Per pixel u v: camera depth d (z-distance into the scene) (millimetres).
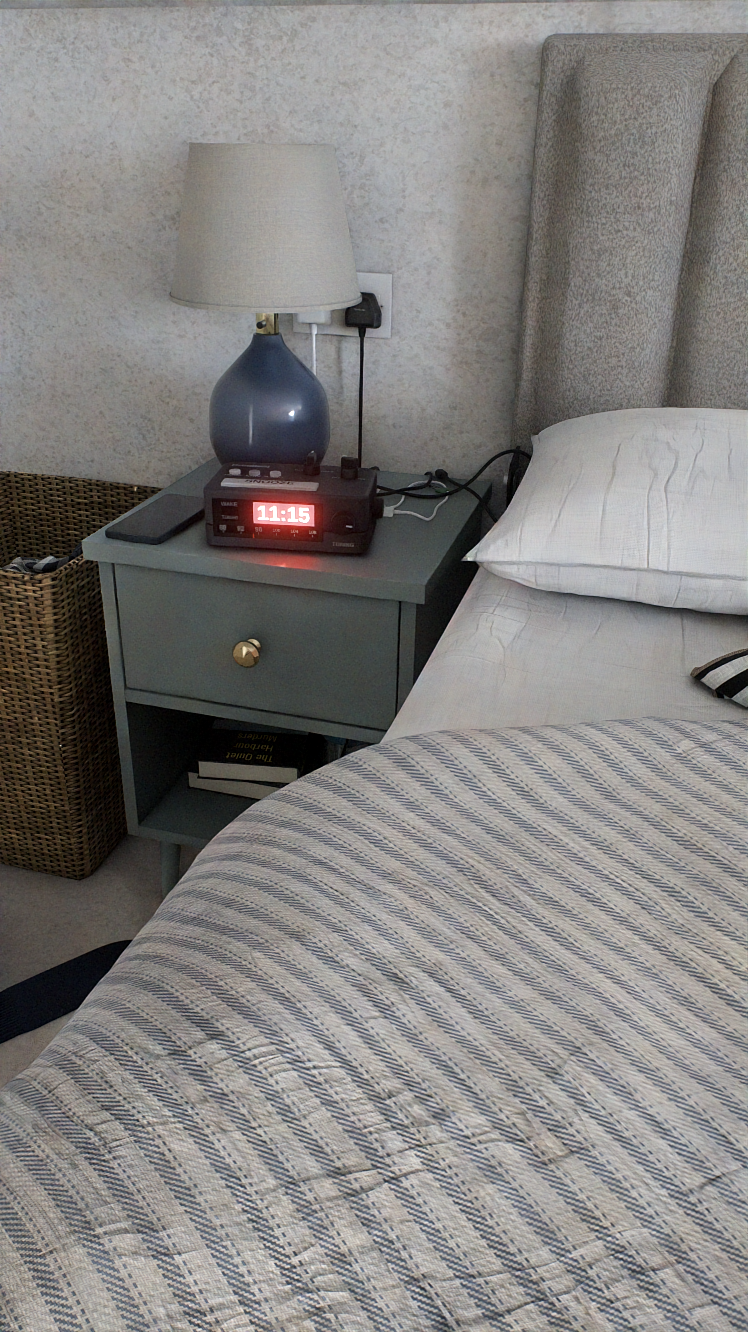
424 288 1416
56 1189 360
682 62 1164
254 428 1305
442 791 569
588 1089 393
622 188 1220
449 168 1342
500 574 924
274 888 505
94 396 1630
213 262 1199
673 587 895
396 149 1350
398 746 608
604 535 894
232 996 435
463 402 1469
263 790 1461
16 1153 381
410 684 1193
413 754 596
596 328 1296
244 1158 366
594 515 903
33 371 1642
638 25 1217
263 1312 320
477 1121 382
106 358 1596
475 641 883
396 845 532
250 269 1190
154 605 1248
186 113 1405
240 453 1325
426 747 602
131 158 1452
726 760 601
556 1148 372
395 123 1337
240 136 1398
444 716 772
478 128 1312
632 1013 432
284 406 1301
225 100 1383
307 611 1191
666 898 499
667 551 884
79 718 1414
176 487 1409
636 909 491
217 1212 347
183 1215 345
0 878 1537
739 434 1026
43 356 1625
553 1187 358
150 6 1358
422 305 1427
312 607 1187
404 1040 417
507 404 1453
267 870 523
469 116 1309
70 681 1374
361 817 554
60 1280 329
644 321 1280
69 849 1502
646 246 1241
